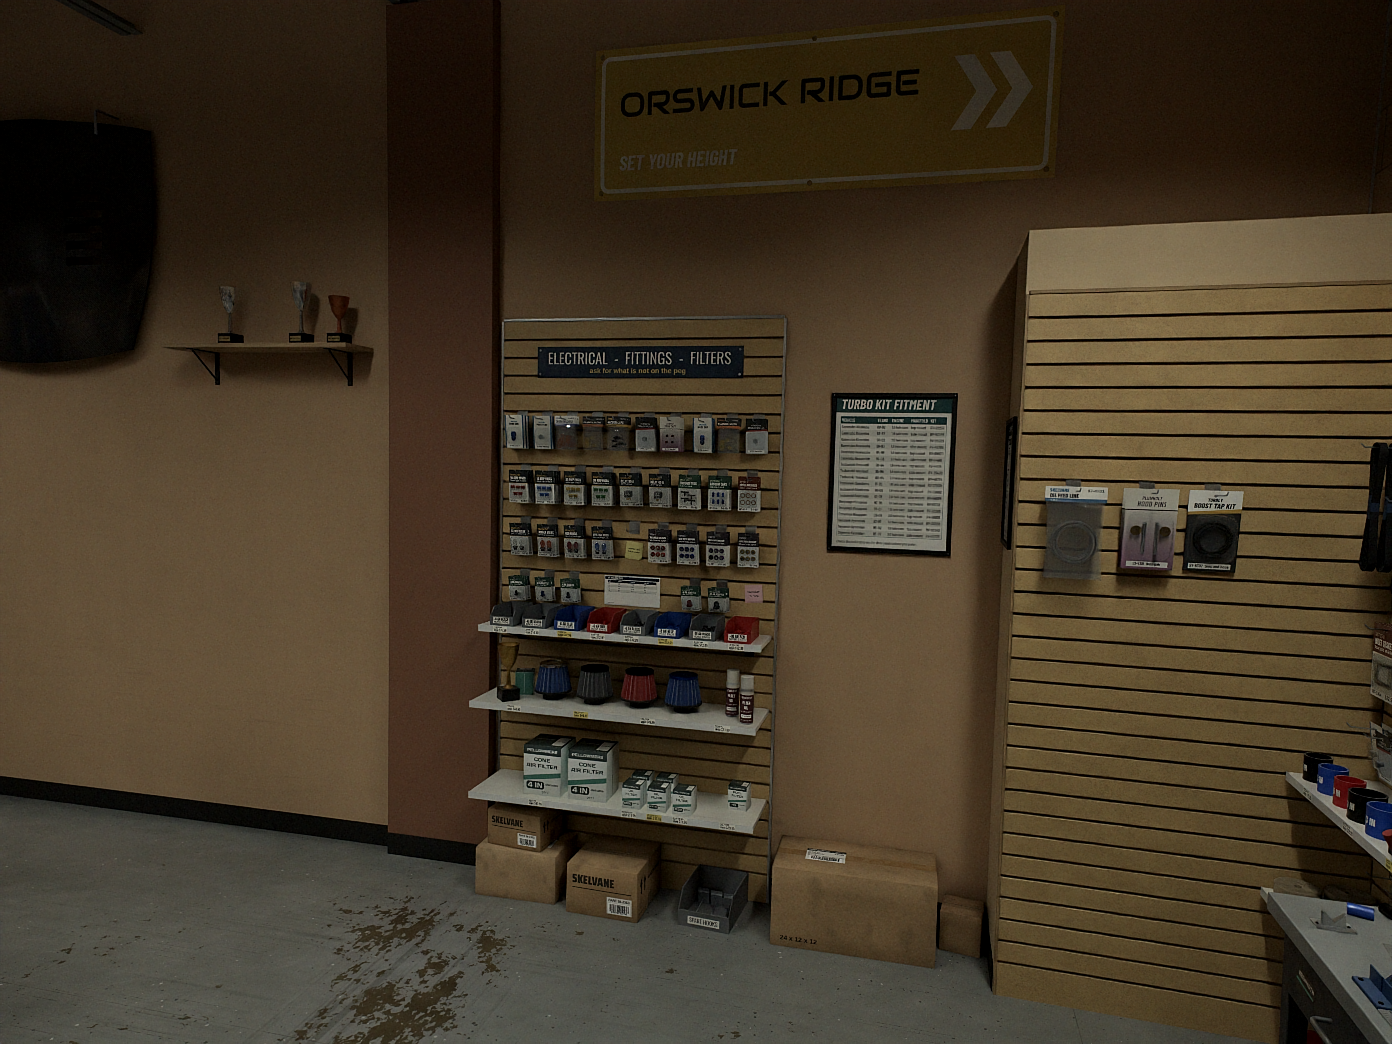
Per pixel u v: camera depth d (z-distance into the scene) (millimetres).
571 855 3920
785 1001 3124
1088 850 3093
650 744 3891
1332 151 3151
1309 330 2835
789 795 3772
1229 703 2957
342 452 4198
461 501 3985
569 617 3881
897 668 3628
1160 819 3031
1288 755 2925
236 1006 3040
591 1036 2913
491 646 4013
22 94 4507
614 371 3819
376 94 4037
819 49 3545
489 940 3467
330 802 4335
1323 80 3145
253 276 4254
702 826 3536
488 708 3736
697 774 3847
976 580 3530
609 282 3824
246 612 4385
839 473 3631
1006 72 3380
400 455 4046
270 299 4240
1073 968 3131
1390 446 2705
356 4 4032
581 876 3666
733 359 3689
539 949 3412
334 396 4189
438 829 4118
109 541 4558
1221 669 2956
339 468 4207
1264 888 2941
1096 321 2981
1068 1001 3142
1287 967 1981
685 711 3652
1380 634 2761
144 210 4306
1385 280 2777
